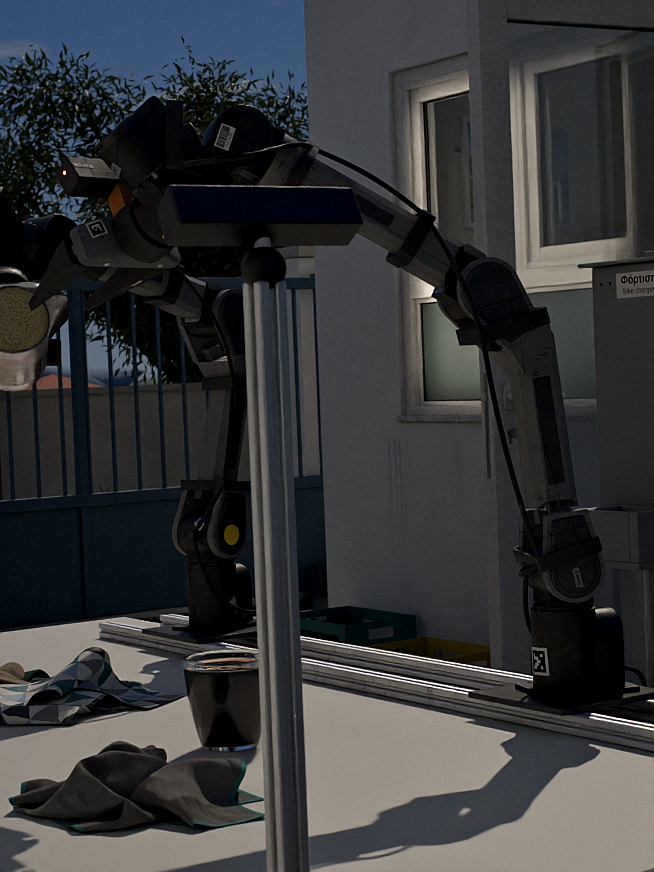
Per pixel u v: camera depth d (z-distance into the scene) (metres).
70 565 7.251
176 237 1.047
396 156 6.093
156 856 1.301
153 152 1.622
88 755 1.665
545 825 1.344
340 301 6.369
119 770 1.450
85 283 7.265
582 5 4.455
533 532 1.774
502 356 1.732
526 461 1.735
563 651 1.720
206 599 2.266
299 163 1.655
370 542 6.294
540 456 1.717
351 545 6.392
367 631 5.913
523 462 1.744
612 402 2.874
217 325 2.229
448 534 5.926
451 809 1.405
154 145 1.624
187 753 1.656
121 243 1.678
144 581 7.448
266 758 1.086
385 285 6.142
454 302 1.704
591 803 1.406
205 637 2.216
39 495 7.165
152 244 1.667
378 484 6.237
